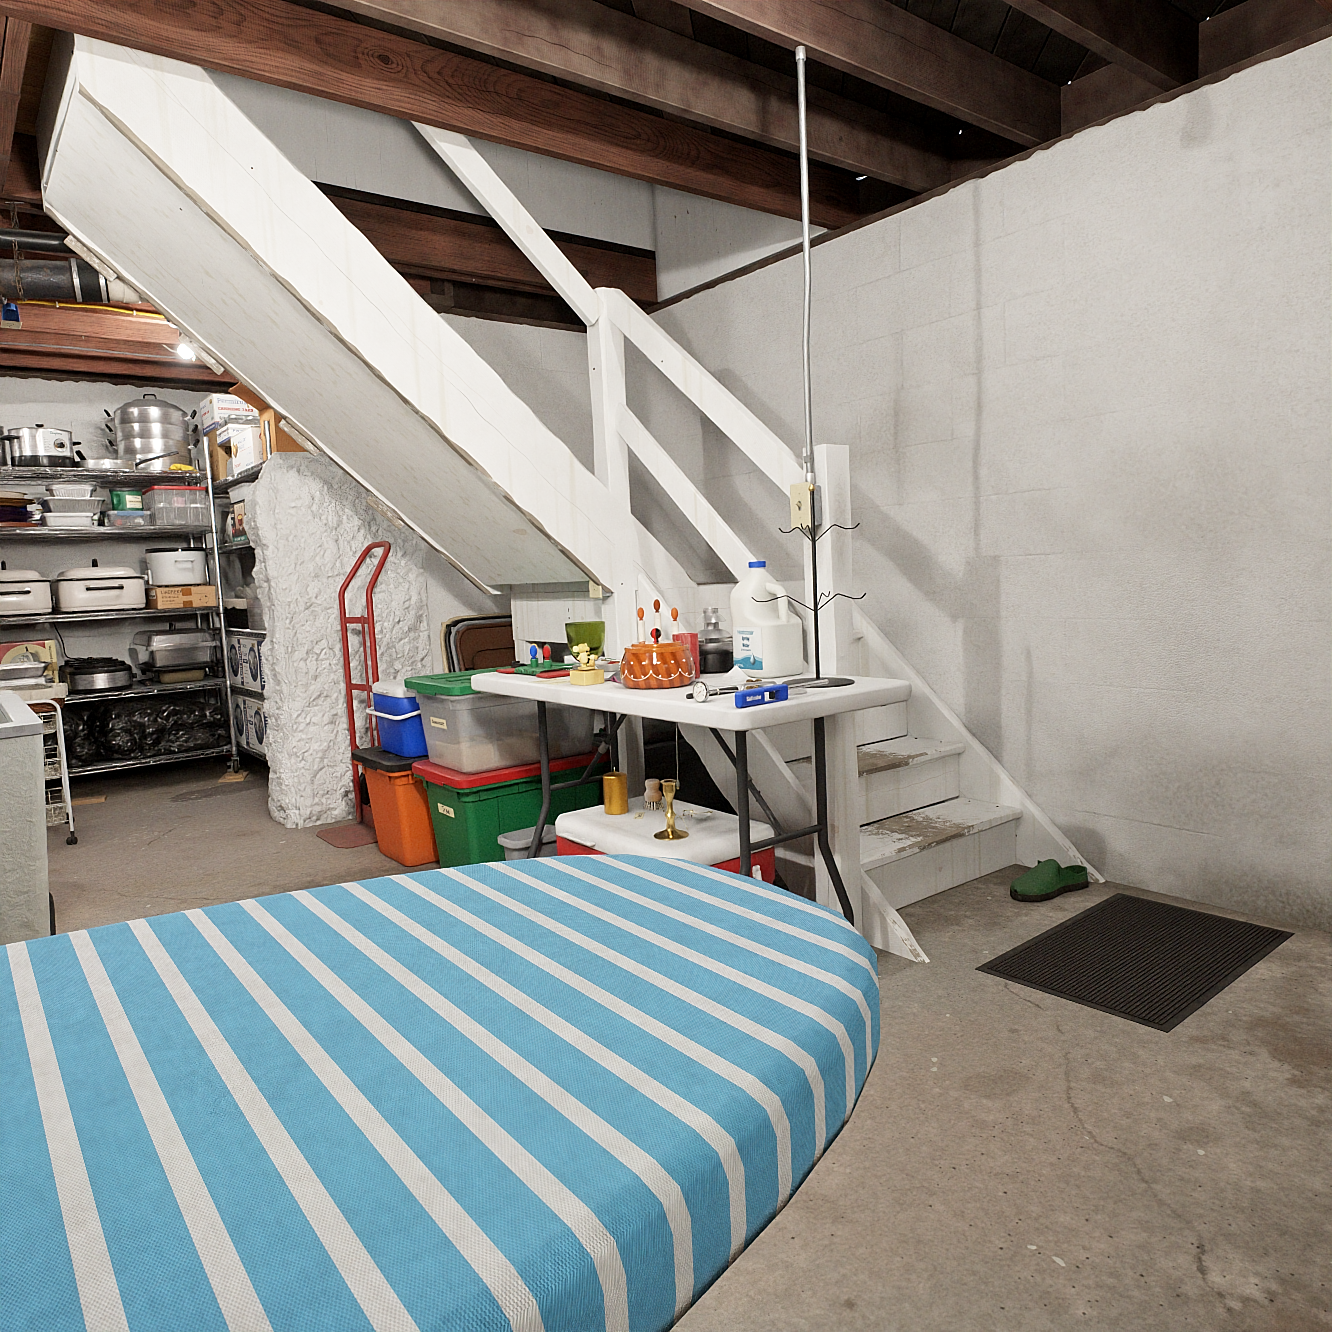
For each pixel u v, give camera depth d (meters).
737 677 2.424
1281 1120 1.689
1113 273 2.762
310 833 3.979
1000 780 3.176
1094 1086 1.824
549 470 3.004
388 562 4.231
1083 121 2.907
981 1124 1.719
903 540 3.448
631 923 0.389
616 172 2.977
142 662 5.342
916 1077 1.885
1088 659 2.935
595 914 0.401
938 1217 1.482
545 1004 0.319
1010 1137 1.677
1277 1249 1.382
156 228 2.653
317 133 3.470
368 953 0.371
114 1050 0.301
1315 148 2.345
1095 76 2.865
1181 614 2.703
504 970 0.348
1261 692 2.558
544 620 3.749
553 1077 0.272
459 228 3.821
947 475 3.273
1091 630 2.919
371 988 0.338
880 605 3.560
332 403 3.058
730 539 2.750
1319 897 2.495
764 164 3.305
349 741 4.162
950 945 2.519
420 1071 0.279
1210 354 2.578
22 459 4.651
